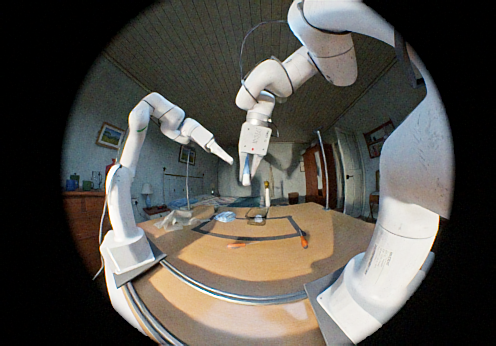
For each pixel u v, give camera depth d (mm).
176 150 1446
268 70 103
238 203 1620
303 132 2673
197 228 350
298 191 3283
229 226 435
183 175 1692
